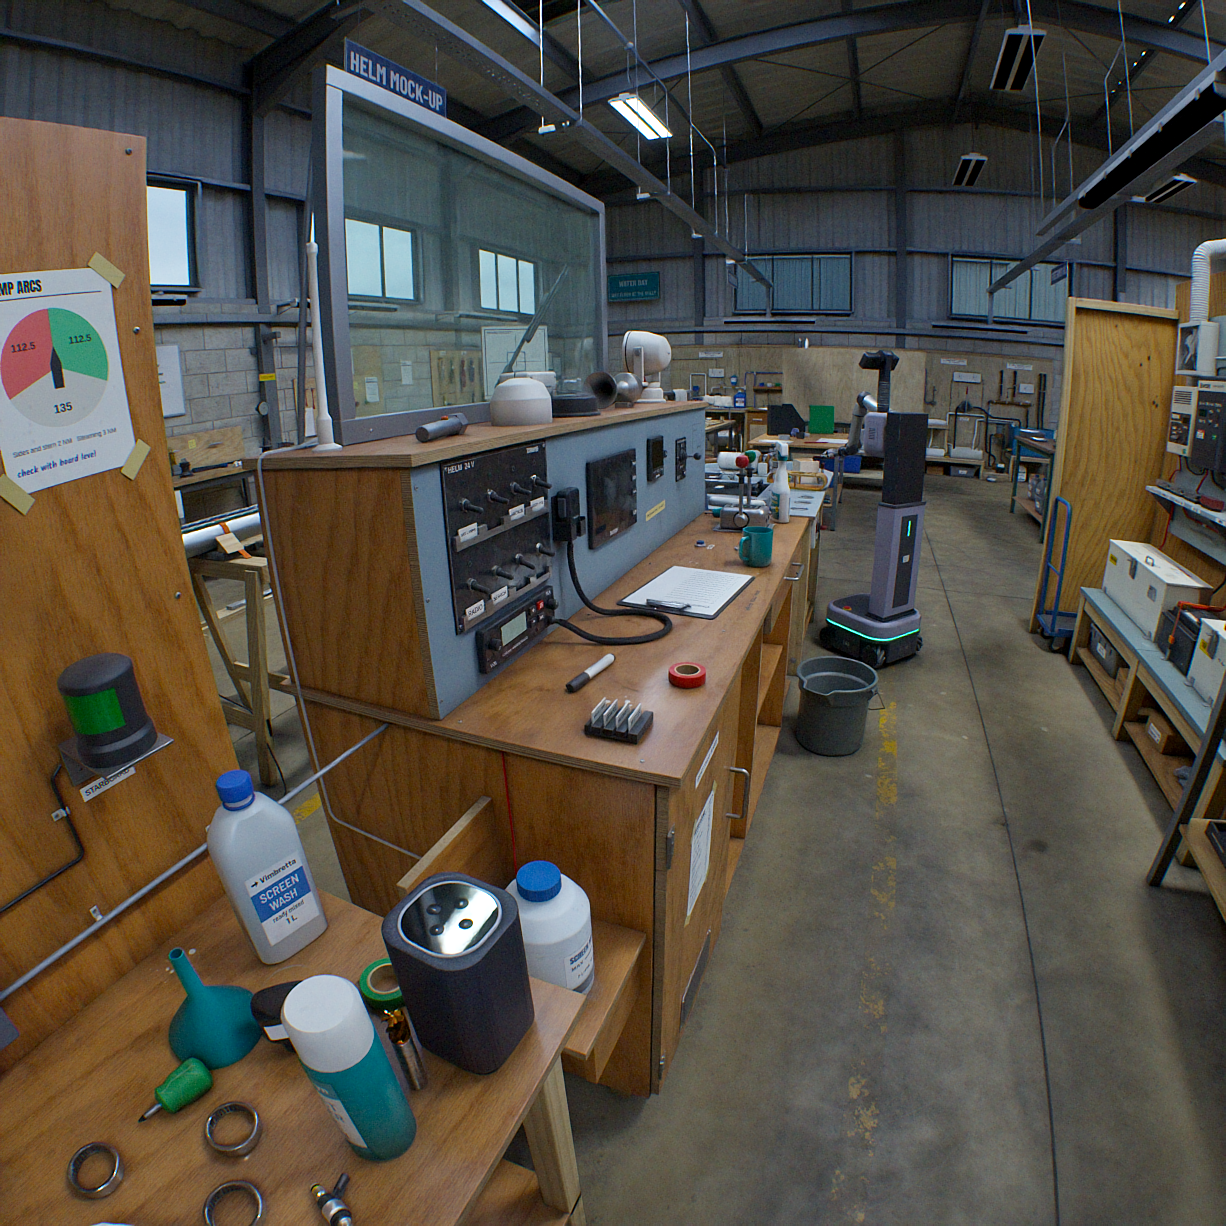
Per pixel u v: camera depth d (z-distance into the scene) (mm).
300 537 948
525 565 1113
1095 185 2112
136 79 3817
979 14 4893
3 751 467
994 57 6501
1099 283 8008
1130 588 2545
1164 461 2870
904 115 8229
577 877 949
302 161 5770
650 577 1602
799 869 1839
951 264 8819
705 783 1061
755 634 1262
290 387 6062
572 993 620
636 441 1613
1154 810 1859
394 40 5307
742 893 1760
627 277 10765
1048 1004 1248
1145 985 1219
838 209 9238
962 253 8624
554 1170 697
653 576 1609
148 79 3902
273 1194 382
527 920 753
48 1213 304
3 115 2918
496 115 7619
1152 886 1533
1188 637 1940
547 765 895
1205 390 2096
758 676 1688
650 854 878
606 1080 1131
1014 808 2000
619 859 903
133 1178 362
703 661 1132
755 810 2130
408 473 829
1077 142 7331
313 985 407
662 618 1313
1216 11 3634
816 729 2407
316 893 676
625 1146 1058
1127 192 3312
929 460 9327
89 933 533
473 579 988
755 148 9284
